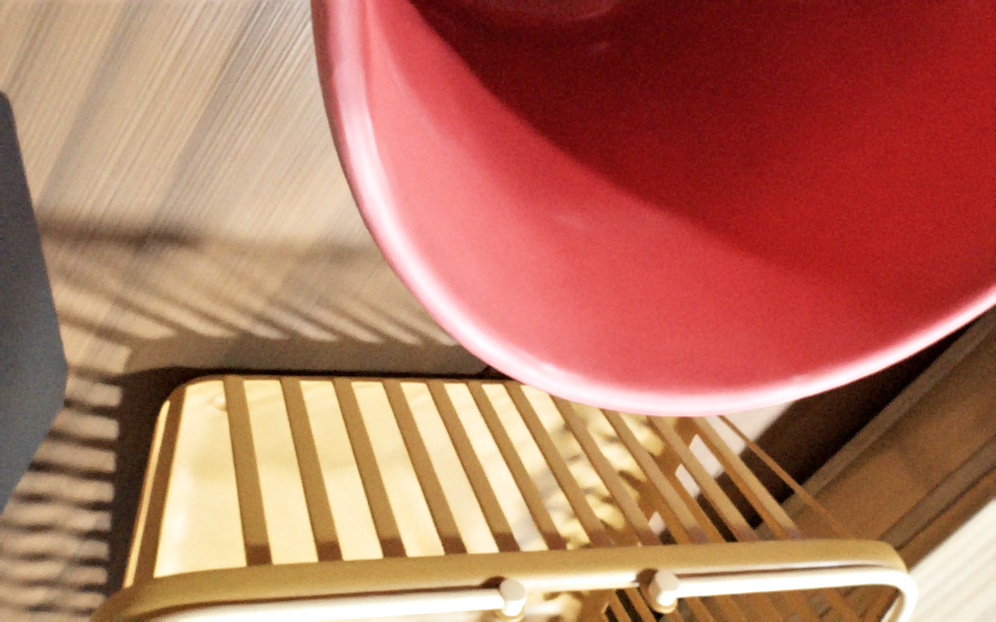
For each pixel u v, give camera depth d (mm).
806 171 147
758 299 136
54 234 192
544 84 170
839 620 285
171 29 173
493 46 172
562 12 181
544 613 316
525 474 203
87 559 251
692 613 328
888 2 147
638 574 179
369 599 157
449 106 142
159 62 176
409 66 134
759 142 154
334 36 81
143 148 185
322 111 190
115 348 212
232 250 204
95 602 262
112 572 257
